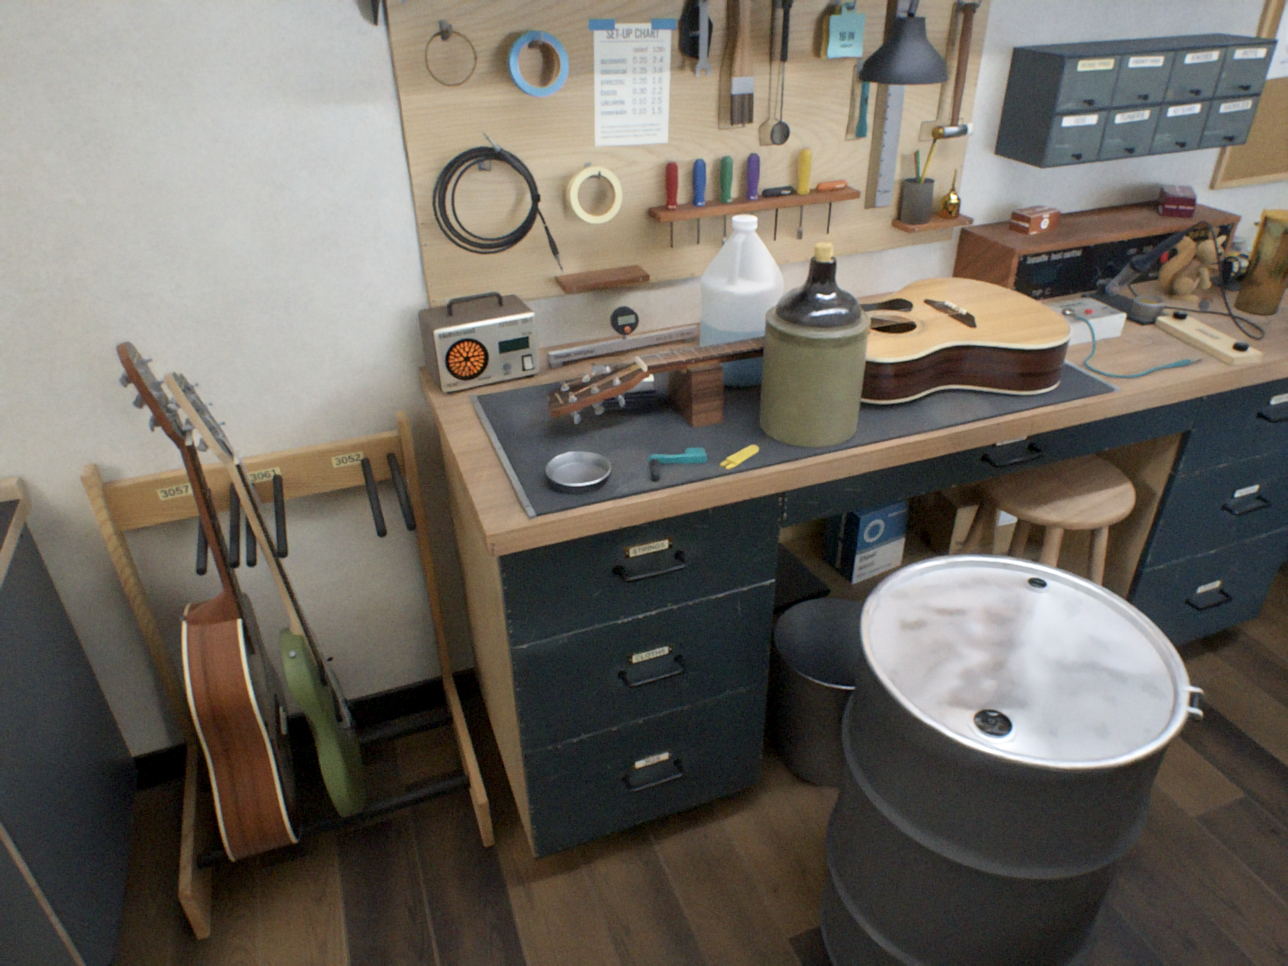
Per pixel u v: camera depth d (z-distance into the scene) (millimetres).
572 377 1788
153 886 1874
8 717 1433
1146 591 2129
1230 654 2420
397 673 2209
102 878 1685
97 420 1671
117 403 1669
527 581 1454
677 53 1708
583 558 1473
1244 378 1801
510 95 1637
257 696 1656
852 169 1962
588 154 1740
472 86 1607
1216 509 2066
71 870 1551
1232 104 2069
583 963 1724
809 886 1855
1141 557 2079
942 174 2051
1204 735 2183
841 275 2106
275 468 1787
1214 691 2306
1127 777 1230
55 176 1464
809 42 1789
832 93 1859
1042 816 1249
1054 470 1971
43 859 1450
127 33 1407
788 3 1694
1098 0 1995
